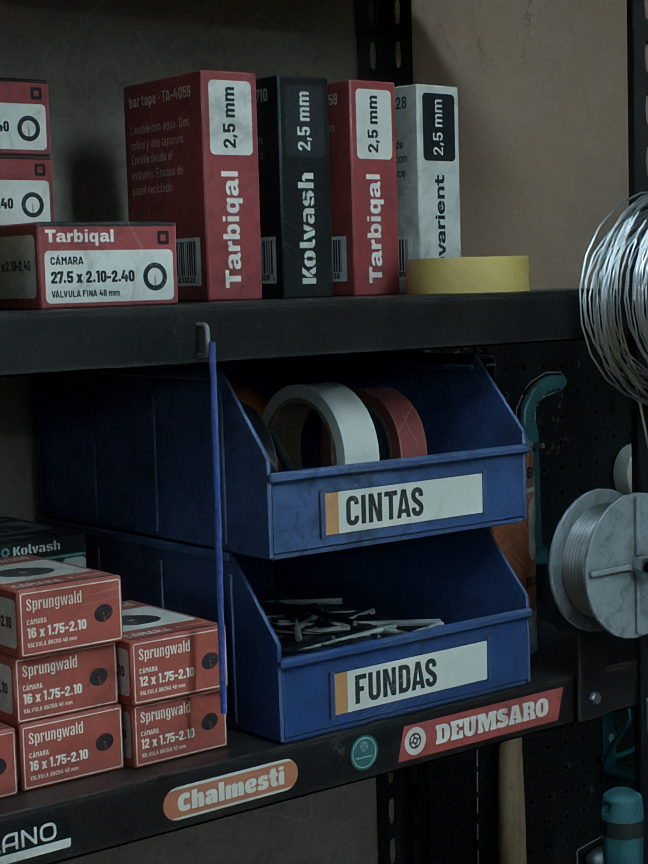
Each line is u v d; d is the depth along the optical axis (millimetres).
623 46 1676
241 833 1425
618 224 1186
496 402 1190
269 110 1164
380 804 1519
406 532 1110
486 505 1151
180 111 1139
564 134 1630
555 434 1620
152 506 1147
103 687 1002
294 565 1395
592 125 1654
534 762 1628
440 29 1522
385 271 1225
